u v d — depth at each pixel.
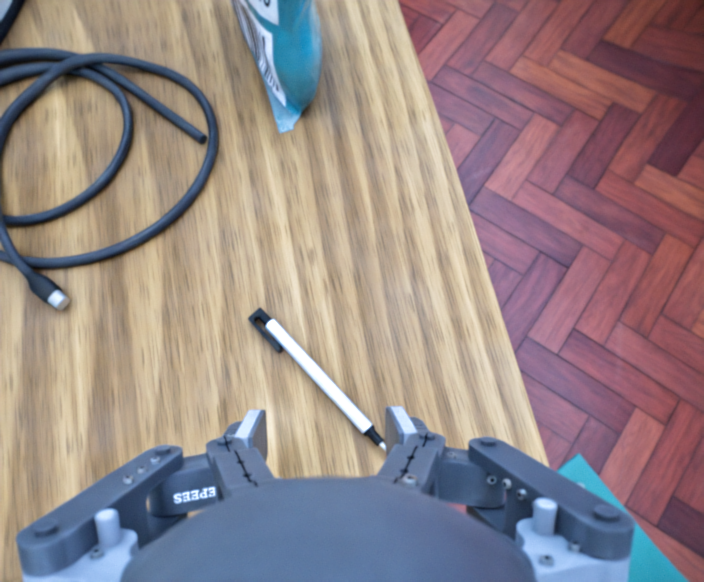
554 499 0.109
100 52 0.344
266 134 0.319
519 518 0.122
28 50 0.337
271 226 0.302
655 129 1.171
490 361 0.275
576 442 0.982
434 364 0.275
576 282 1.072
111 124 0.326
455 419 0.267
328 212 0.303
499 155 1.163
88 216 0.308
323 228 0.300
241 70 0.334
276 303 0.288
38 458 0.269
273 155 0.315
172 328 0.286
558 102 1.200
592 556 0.098
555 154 1.160
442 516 0.060
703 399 0.995
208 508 0.065
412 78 0.328
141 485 0.125
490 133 1.180
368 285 0.289
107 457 0.268
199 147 0.319
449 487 0.146
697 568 0.913
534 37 1.257
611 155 1.156
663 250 1.086
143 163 0.317
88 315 0.290
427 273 0.290
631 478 0.960
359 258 0.294
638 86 1.204
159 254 0.299
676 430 0.981
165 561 0.055
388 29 0.340
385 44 0.337
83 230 0.305
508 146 1.169
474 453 0.143
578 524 0.100
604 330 1.041
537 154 1.161
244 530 0.054
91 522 0.105
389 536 0.051
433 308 0.284
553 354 1.031
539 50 1.245
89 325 0.288
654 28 1.242
